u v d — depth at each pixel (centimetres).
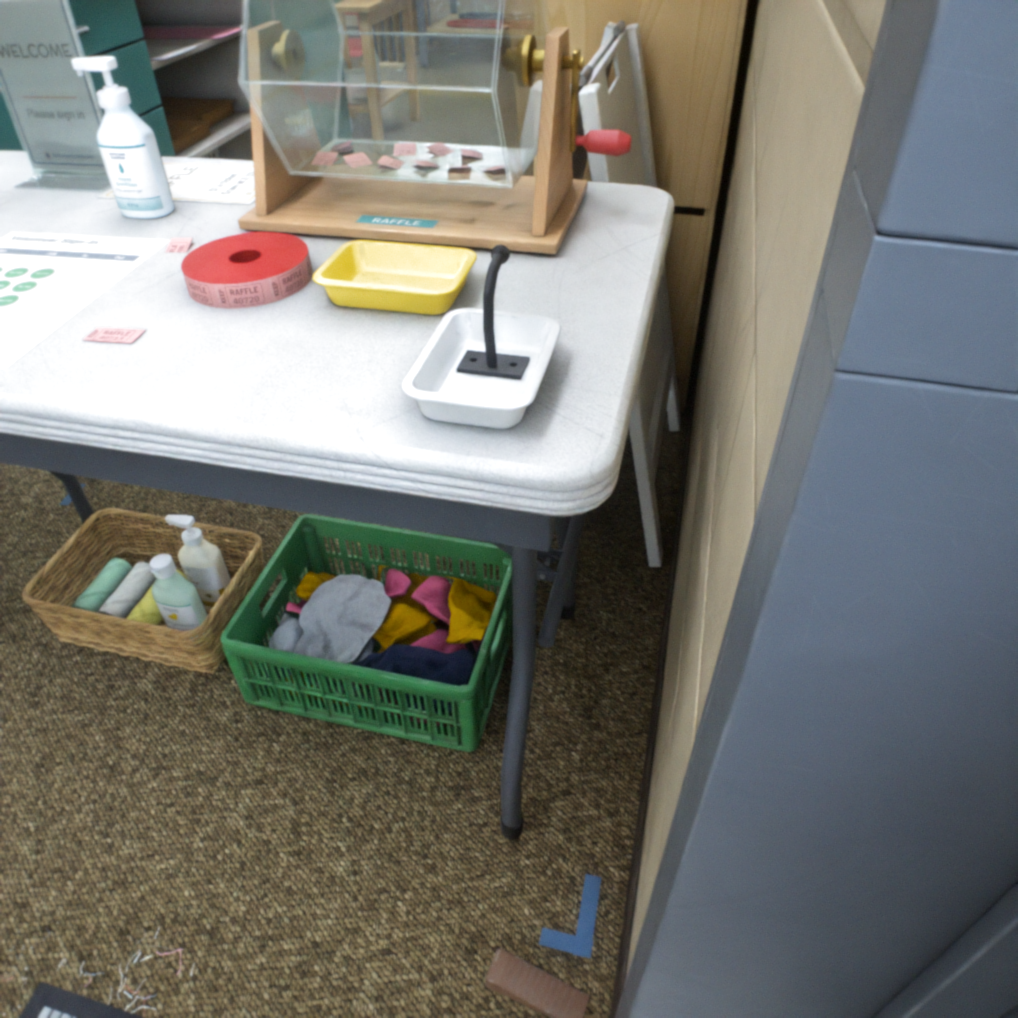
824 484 19.7
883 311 16.4
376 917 101.6
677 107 143.6
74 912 101.9
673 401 176.3
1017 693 22.9
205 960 97.5
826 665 24.0
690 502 116.8
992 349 16.3
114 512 144.2
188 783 116.3
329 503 67.4
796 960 39.1
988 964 31.8
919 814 28.1
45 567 133.3
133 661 133.7
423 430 57.6
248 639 122.9
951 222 14.9
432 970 96.6
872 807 28.5
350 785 116.0
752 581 26.0
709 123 144.1
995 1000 34.0
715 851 33.4
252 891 104.2
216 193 96.4
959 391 17.2
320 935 99.9
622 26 127.1
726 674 29.2
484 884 104.8
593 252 81.1
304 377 63.4
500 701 127.0
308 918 101.5
